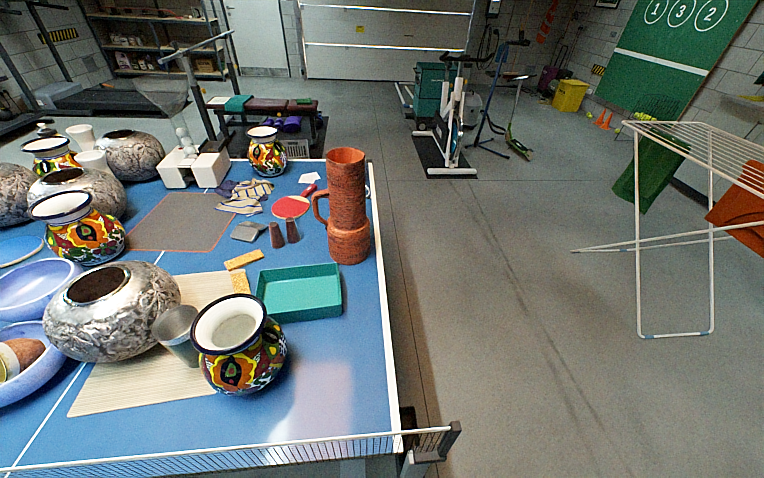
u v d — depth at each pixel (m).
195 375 0.720
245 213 1.213
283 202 1.273
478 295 1.926
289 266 1.011
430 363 1.562
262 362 0.627
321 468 1.203
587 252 2.307
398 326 1.720
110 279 0.794
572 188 3.062
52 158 1.153
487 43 5.744
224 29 5.218
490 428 1.345
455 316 1.793
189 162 1.288
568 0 5.419
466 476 1.208
